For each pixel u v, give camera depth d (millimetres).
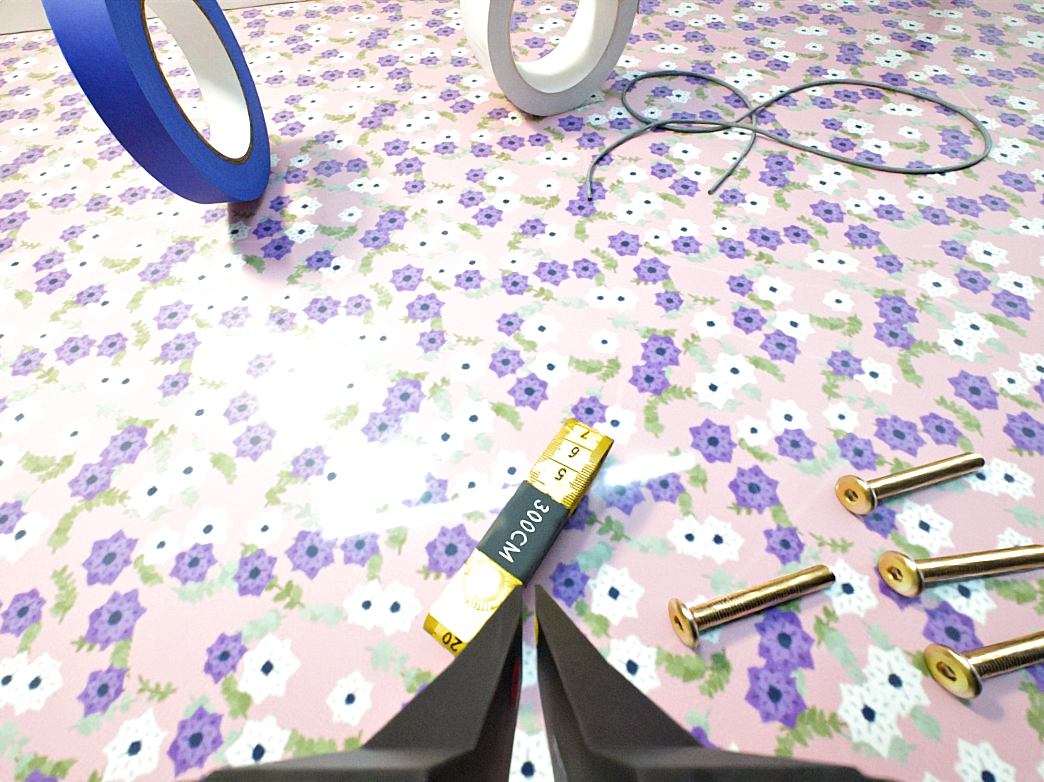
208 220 267
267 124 317
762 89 323
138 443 194
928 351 207
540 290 232
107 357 218
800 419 191
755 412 194
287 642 154
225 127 267
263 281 241
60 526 177
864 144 287
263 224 264
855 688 143
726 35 366
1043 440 184
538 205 266
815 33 363
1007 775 132
